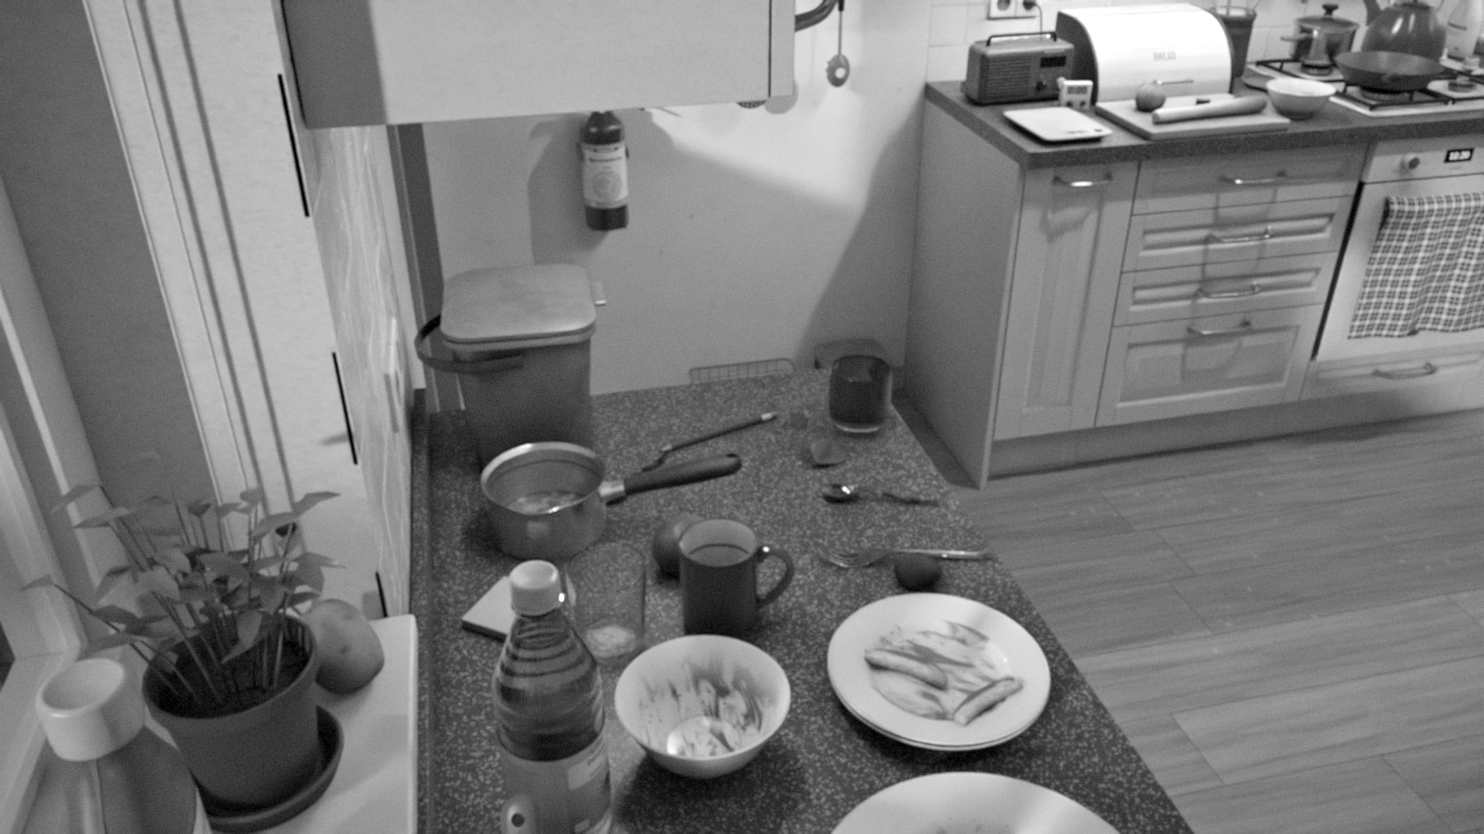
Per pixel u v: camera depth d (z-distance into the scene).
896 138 3.114
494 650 1.146
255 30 0.734
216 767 0.754
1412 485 3.043
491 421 1.359
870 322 3.373
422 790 0.941
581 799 0.870
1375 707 2.345
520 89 0.828
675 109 2.937
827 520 1.336
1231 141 2.637
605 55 0.830
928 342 3.252
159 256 0.787
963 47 3.034
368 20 0.783
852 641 1.122
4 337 0.736
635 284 3.144
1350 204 2.848
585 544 1.282
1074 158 2.565
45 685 0.563
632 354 3.245
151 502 0.764
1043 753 1.028
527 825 0.687
